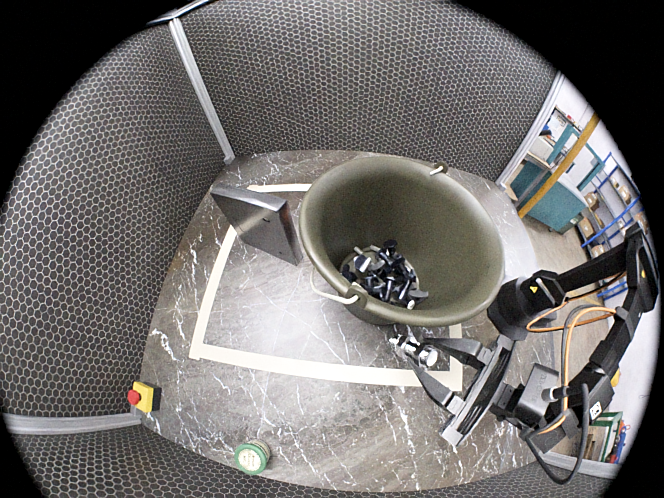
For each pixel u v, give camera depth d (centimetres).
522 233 49.0
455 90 29.2
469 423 16.6
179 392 40.4
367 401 38.1
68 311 20.2
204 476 27.7
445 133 46.7
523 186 135.5
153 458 26.0
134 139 24.6
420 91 34.4
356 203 34.6
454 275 30.8
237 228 44.5
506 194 55.9
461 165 57.3
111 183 24.4
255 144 63.2
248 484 29.6
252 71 32.1
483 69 16.6
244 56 25.8
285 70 33.1
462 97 30.6
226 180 63.2
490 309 41.0
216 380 41.1
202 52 19.6
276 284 47.4
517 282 35.2
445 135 47.5
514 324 37.9
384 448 34.7
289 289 46.7
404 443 34.7
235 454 31.5
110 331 32.5
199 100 37.8
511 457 29.1
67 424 14.4
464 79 23.8
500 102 24.8
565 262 134.7
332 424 37.1
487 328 40.6
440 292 33.6
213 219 56.5
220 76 31.5
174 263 52.4
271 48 24.4
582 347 102.4
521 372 36.0
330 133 57.6
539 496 12.6
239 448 31.9
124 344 37.0
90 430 20.4
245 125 53.9
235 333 44.2
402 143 56.4
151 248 43.5
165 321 46.5
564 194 90.0
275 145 64.0
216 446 36.2
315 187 25.8
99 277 28.2
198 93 34.7
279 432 37.1
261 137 60.0
